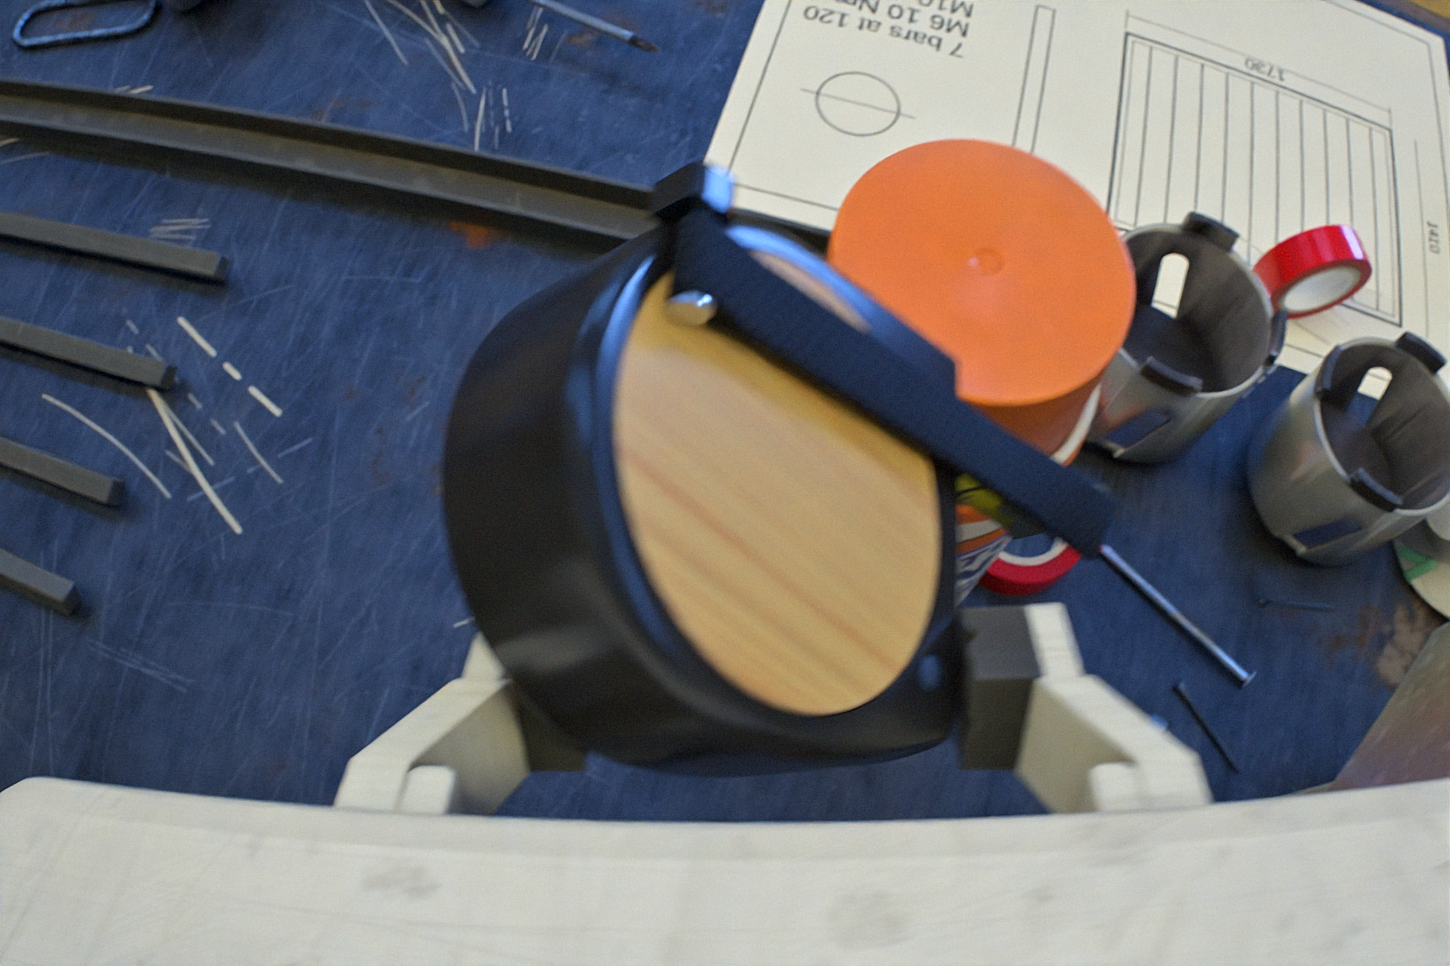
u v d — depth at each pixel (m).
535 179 0.537
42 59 0.580
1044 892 0.109
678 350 0.132
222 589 0.474
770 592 0.133
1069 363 0.245
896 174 0.261
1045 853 0.113
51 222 0.517
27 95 0.562
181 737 0.451
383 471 0.495
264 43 0.580
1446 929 0.098
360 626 0.471
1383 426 0.484
